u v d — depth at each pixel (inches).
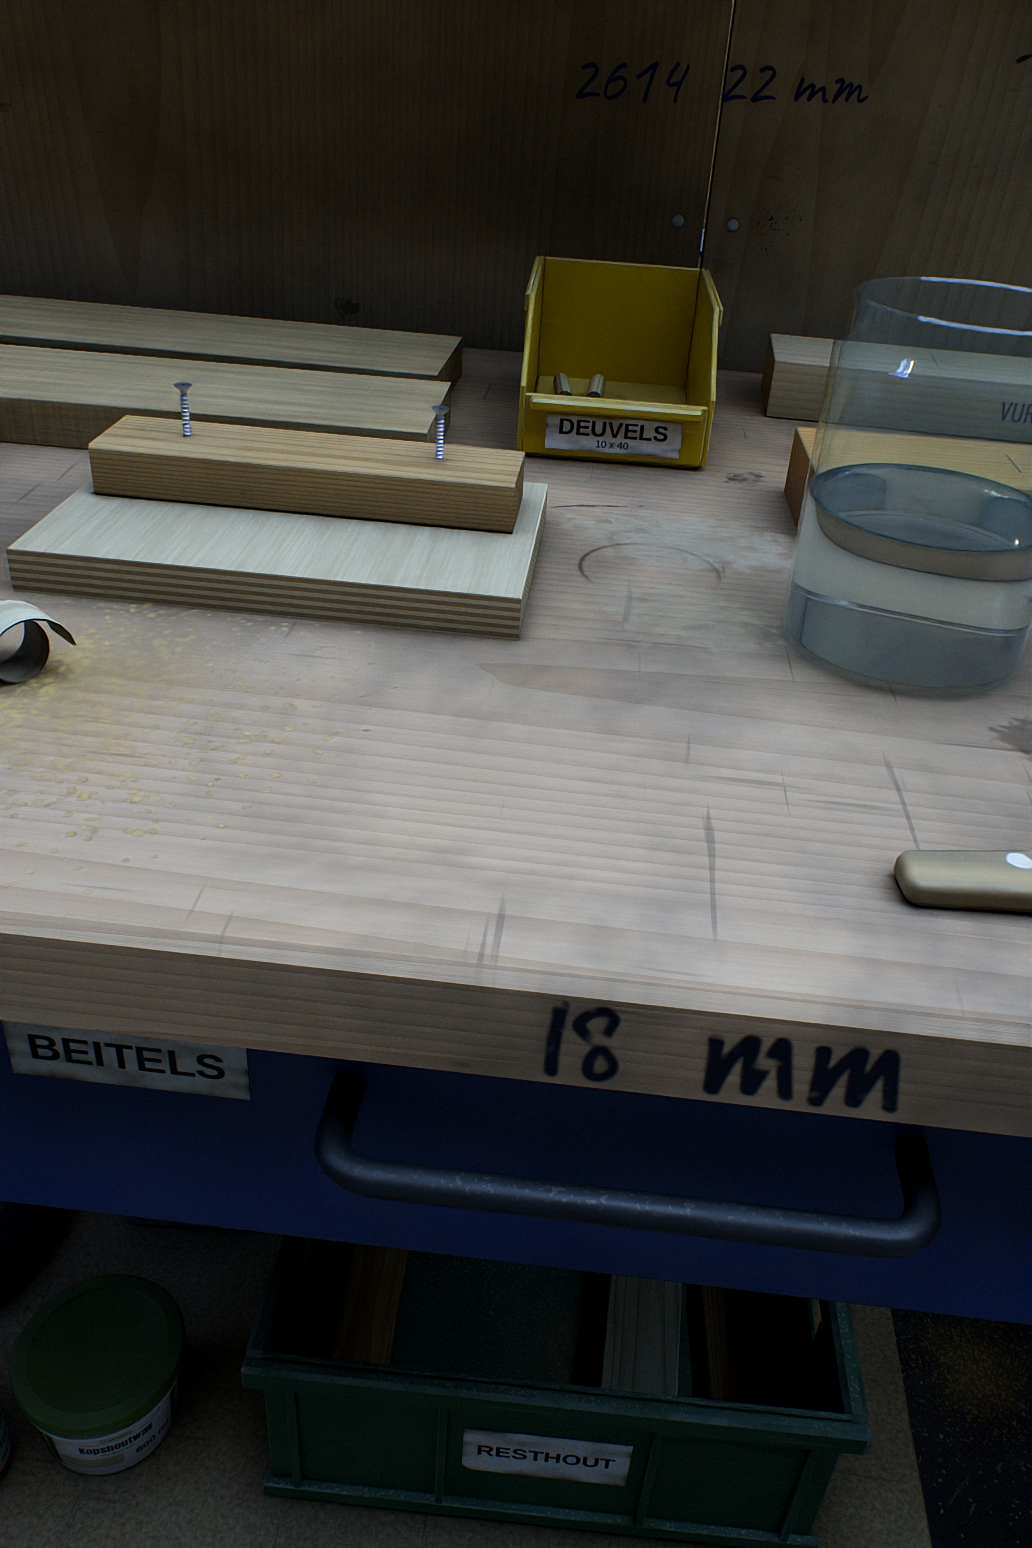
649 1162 15.74
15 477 22.92
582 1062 12.70
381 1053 12.90
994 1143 14.99
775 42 29.41
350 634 18.30
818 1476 31.65
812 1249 13.93
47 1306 34.94
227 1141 16.28
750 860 14.09
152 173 32.26
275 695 16.61
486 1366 37.32
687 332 30.11
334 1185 16.56
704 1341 37.60
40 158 32.32
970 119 29.90
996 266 31.60
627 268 29.39
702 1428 30.09
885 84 29.67
